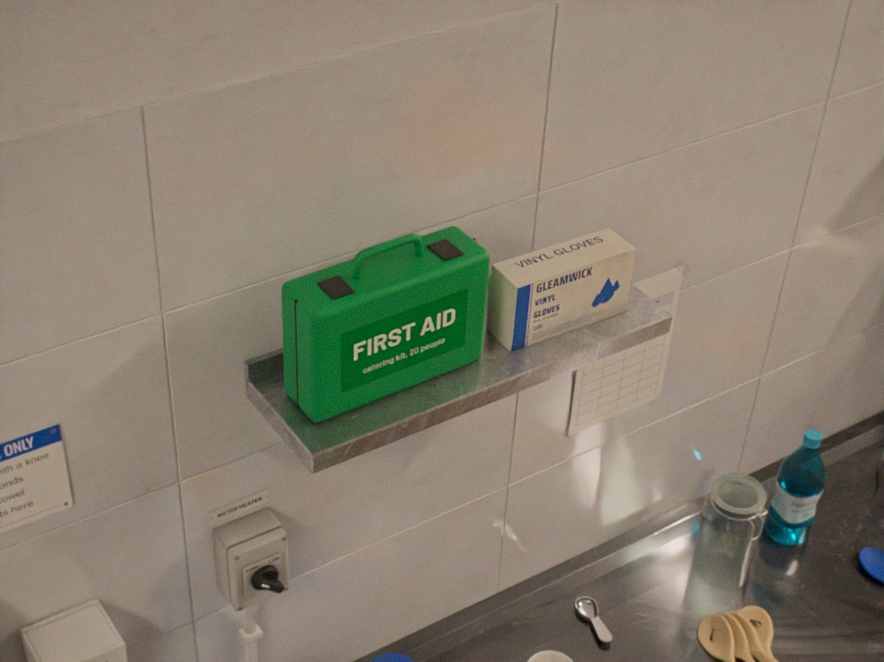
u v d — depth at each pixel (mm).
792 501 2730
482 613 2574
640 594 2688
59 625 1975
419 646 2509
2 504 1820
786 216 2462
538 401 2357
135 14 1551
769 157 2339
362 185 1871
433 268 1836
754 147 2301
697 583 2716
